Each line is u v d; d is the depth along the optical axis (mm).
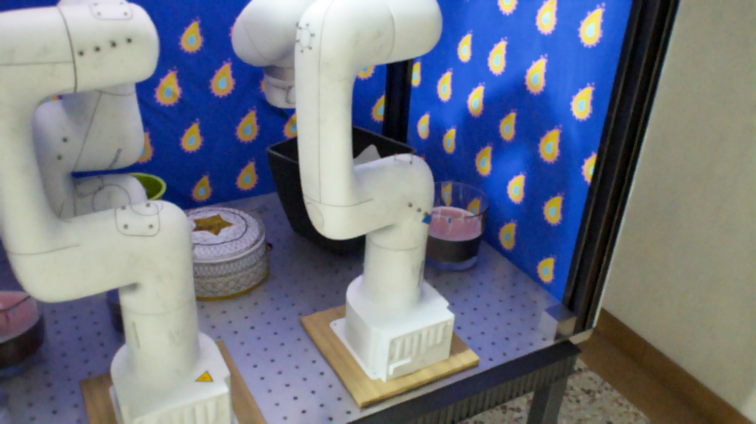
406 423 849
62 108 735
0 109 572
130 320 716
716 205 1703
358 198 755
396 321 880
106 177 797
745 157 1607
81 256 633
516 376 933
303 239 1203
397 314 891
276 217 1269
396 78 1323
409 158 829
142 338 722
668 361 1922
